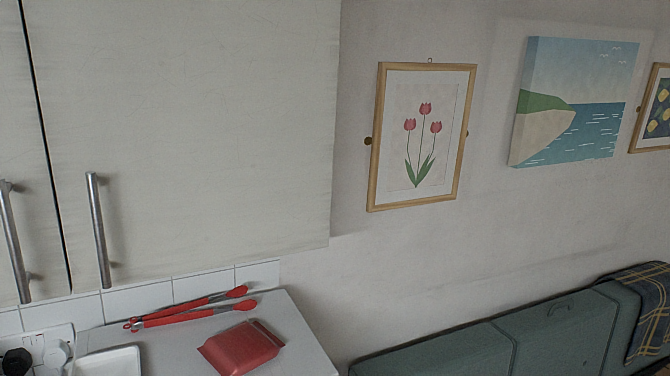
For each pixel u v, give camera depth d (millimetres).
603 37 1437
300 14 631
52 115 535
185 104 601
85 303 952
